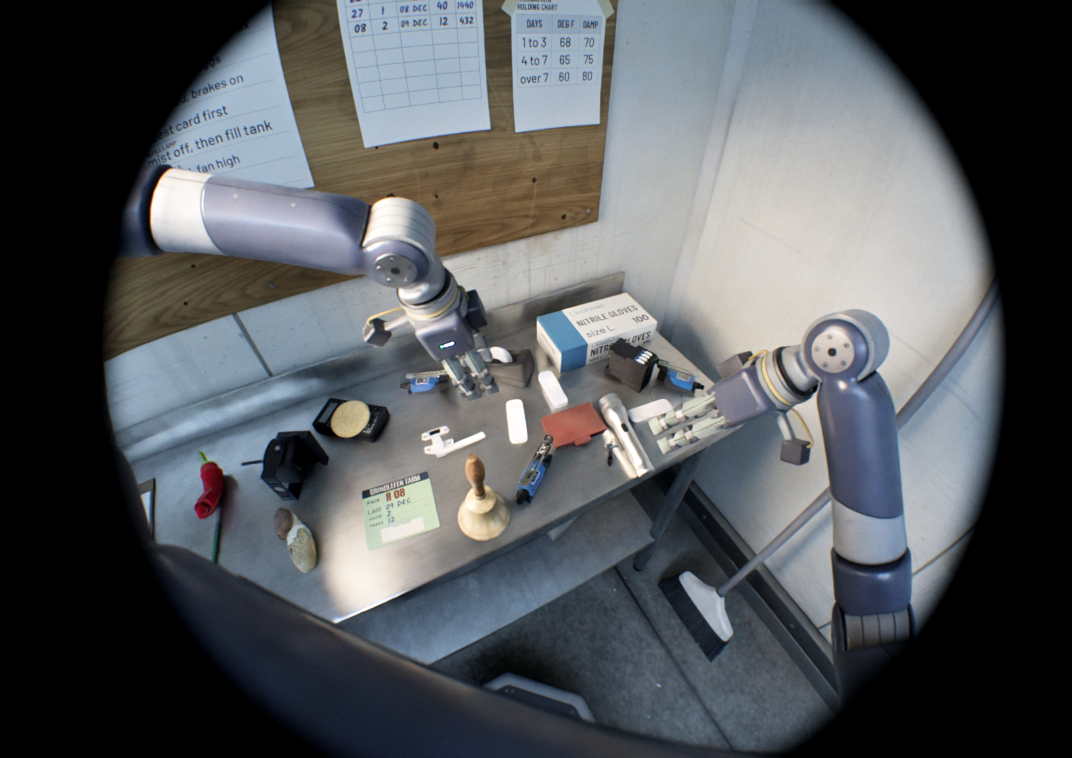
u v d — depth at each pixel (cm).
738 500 121.8
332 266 33.9
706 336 113.1
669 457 70.0
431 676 10.5
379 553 56.6
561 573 111.1
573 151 72.5
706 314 110.4
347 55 47.0
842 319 33.5
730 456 119.3
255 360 68.3
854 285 71.4
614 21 60.2
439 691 9.8
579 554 115.1
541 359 87.5
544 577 110.2
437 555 56.9
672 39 67.9
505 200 72.3
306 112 49.0
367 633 97.3
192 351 61.1
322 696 8.6
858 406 33.0
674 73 72.7
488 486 65.2
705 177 92.9
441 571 55.2
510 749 8.4
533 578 109.9
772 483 106.6
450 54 53.0
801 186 74.5
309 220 31.1
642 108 74.7
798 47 63.9
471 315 45.6
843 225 69.6
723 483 126.1
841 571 35.4
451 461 68.5
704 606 116.1
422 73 52.9
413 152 59.5
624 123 75.0
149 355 57.2
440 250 72.2
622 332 84.6
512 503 63.2
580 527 121.1
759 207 84.8
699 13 66.5
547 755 8.4
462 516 60.1
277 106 46.6
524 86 60.8
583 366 86.2
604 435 73.1
